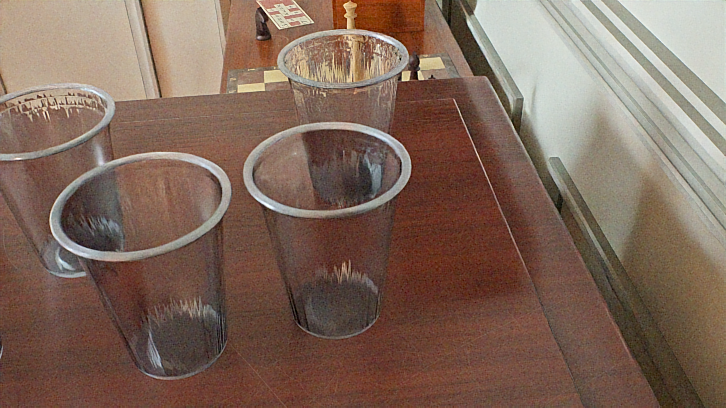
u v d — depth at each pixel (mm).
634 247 743
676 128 587
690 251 631
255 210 556
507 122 664
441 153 615
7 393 418
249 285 488
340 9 1287
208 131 654
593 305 472
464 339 444
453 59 1222
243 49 1273
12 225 547
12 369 433
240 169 602
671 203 658
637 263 739
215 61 1724
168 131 655
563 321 461
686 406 630
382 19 1303
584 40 790
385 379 421
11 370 432
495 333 448
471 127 658
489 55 1209
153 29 1660
